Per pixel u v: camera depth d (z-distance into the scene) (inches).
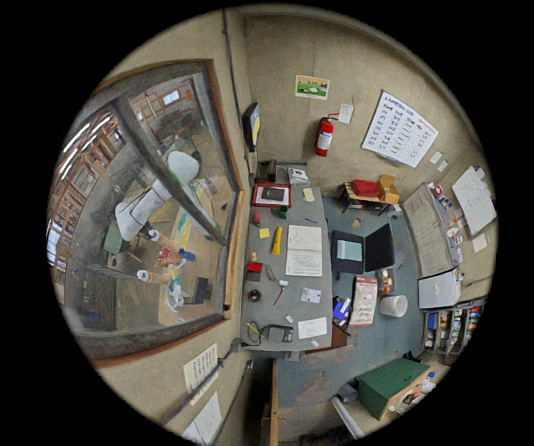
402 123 27.87
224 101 16.59
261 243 43.09
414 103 16.17
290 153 57.66
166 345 7.57
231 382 17.69
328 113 36.88
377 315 52.69
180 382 5.66
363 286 57.30
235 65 14.72
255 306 34.91
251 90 30.54
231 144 25.23
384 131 35.73
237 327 29.84
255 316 33.62
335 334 51.29
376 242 44.35
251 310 34.39
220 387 12.53
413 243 67.78
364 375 34.01
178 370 6.50
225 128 21.44
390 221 78.31
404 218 78.79
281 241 43.23
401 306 44.38
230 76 14.99
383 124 32.94
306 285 37.17
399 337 42.20
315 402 30.28
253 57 18.33
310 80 25.66
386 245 37.89
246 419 15.67
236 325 29.20
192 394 5.35
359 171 61.69
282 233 44.39
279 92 31.40
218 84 12.66
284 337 28.37
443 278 32.42
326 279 37.60
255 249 42.28
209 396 8.39
